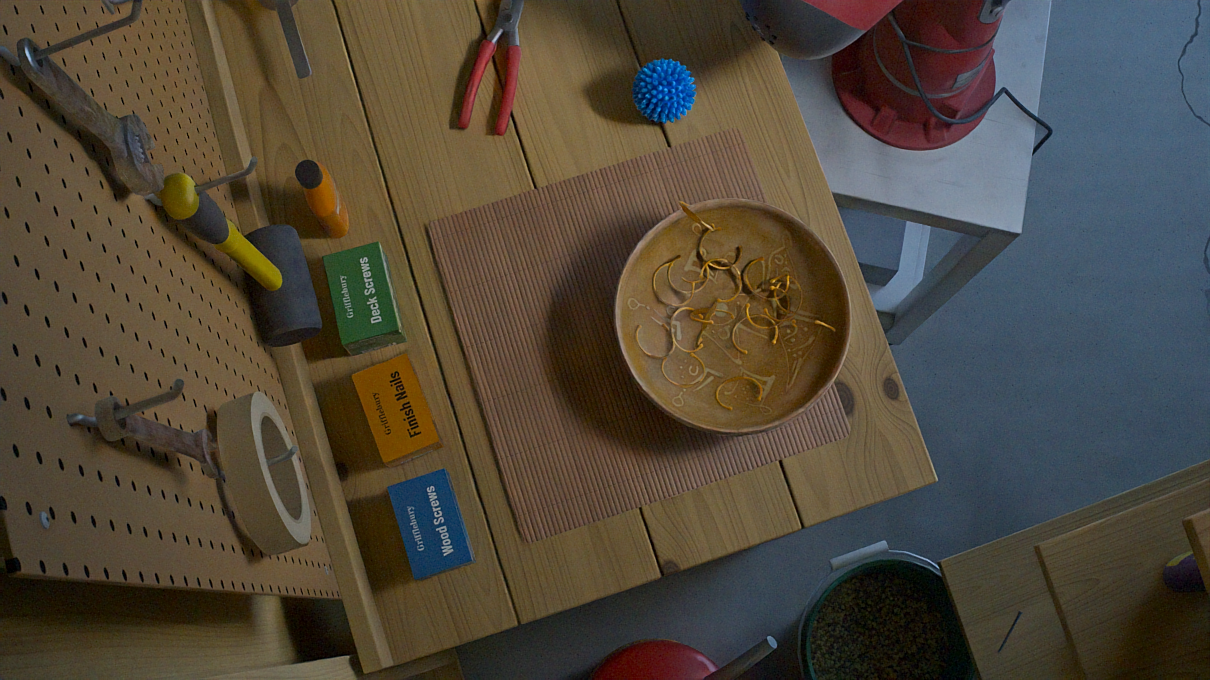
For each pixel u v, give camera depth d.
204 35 1.380
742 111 1.444
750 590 2.196
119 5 1.003
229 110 1.363
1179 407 2.274
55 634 0.722
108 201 0.811
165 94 1.087
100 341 0.710
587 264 1.400
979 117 1.623
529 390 1.369
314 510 1.193
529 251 1.402
